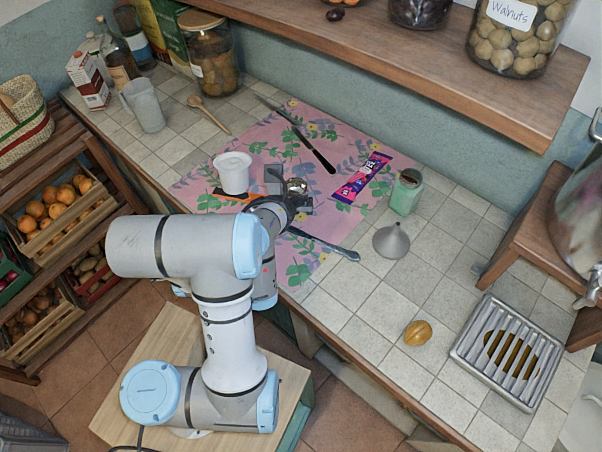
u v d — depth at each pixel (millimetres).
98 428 572
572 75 422
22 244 1100
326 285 719
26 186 961
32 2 958
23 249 1096
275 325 1444
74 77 985
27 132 993
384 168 889
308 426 1321
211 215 366
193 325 681
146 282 1712
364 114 923
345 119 991
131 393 422
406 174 730
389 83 792
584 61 444
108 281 1544
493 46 400
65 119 1134
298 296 709
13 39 977
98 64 1097
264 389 432
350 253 750
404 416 1281
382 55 449
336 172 888
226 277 357
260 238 395
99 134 1041
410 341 616
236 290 368
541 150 369
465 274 715
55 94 1210
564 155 599
